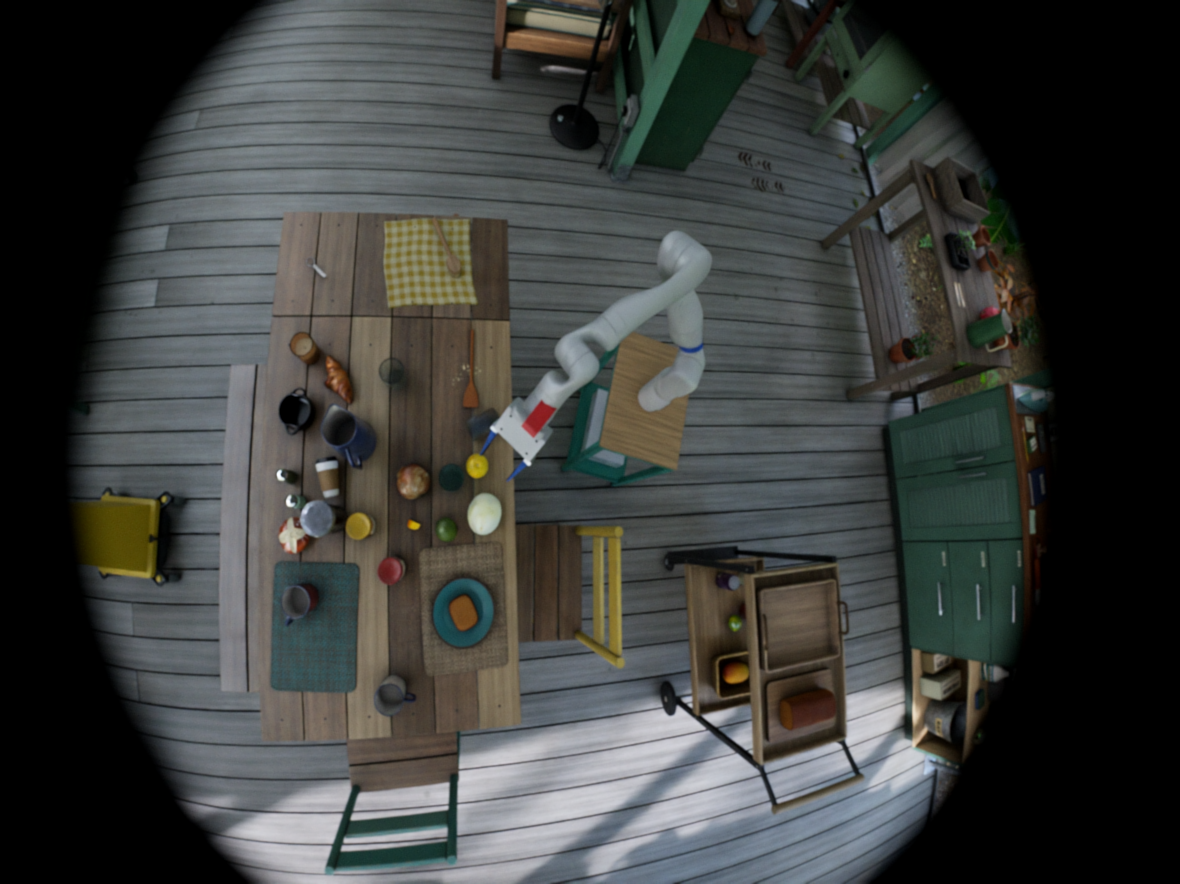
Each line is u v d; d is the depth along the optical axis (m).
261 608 1.234
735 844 2.125
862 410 2.699
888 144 2.907
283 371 1.348
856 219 2.526
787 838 2.185
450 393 1.446
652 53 2.053
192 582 1.815
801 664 1.471
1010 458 1.853
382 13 2.449
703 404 2.463
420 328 1.458
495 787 1.951
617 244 2.507
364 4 2.437
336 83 2.316
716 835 2.114
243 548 1.497
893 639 2.505
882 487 2.646
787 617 1.526
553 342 2.338
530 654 2.078
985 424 1.995
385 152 2.310
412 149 2.344
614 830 2.022
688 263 0.911
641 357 1.627
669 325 1.136
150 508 1.689
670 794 2.103
